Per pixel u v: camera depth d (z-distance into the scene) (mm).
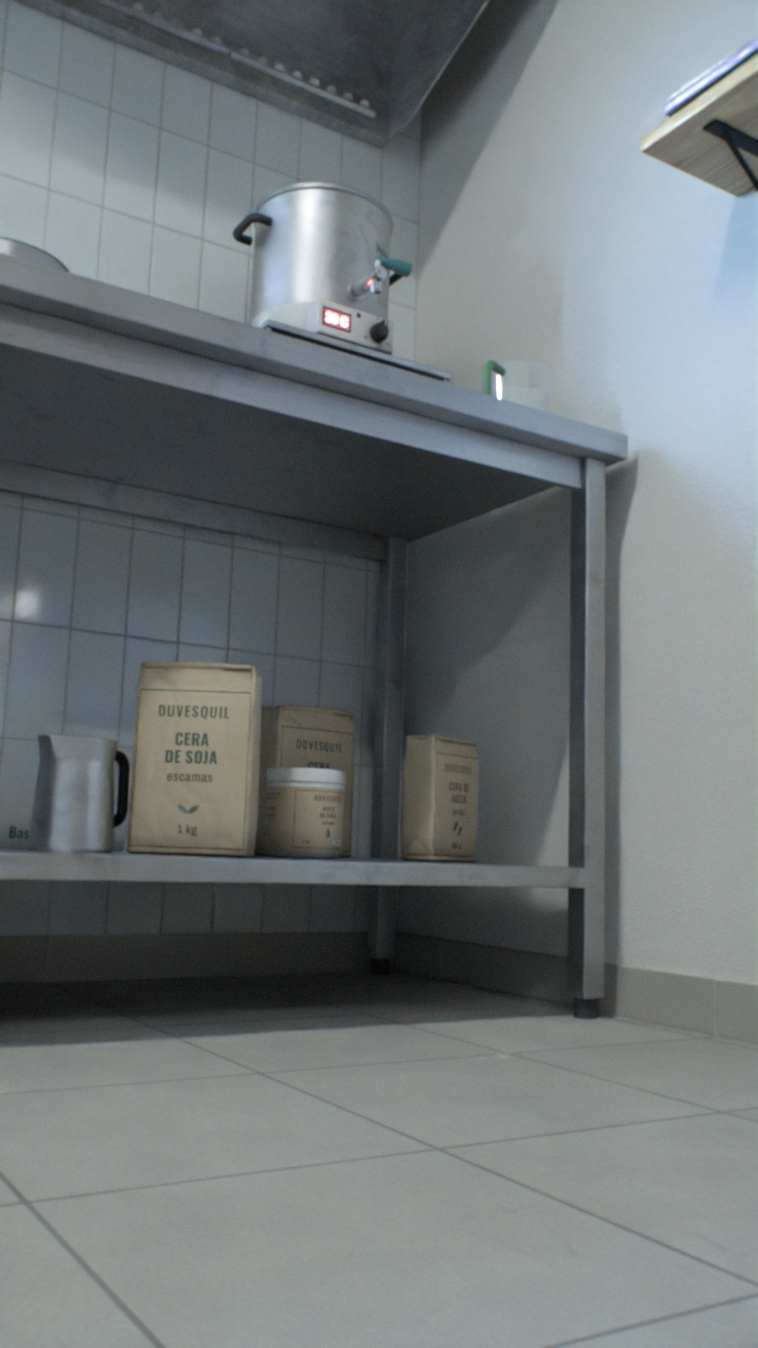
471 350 2269
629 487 1832
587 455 1786
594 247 1975
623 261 1905
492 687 2087
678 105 1561
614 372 1894
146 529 2085
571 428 1739
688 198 1789
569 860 1724
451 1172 851
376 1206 764
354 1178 827
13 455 1879
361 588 2315
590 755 1723
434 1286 628
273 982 1987
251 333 1463
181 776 1491
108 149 2133
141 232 2149
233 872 1397
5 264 1303
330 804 1653
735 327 1675
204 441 1782
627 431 1851
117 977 1950
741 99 1479
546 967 1858
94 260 2092
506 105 2258
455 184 2390
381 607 2283
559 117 2103
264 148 2314
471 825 1853
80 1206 743
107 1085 1111
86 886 1953
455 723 2175
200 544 2139
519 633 2036
